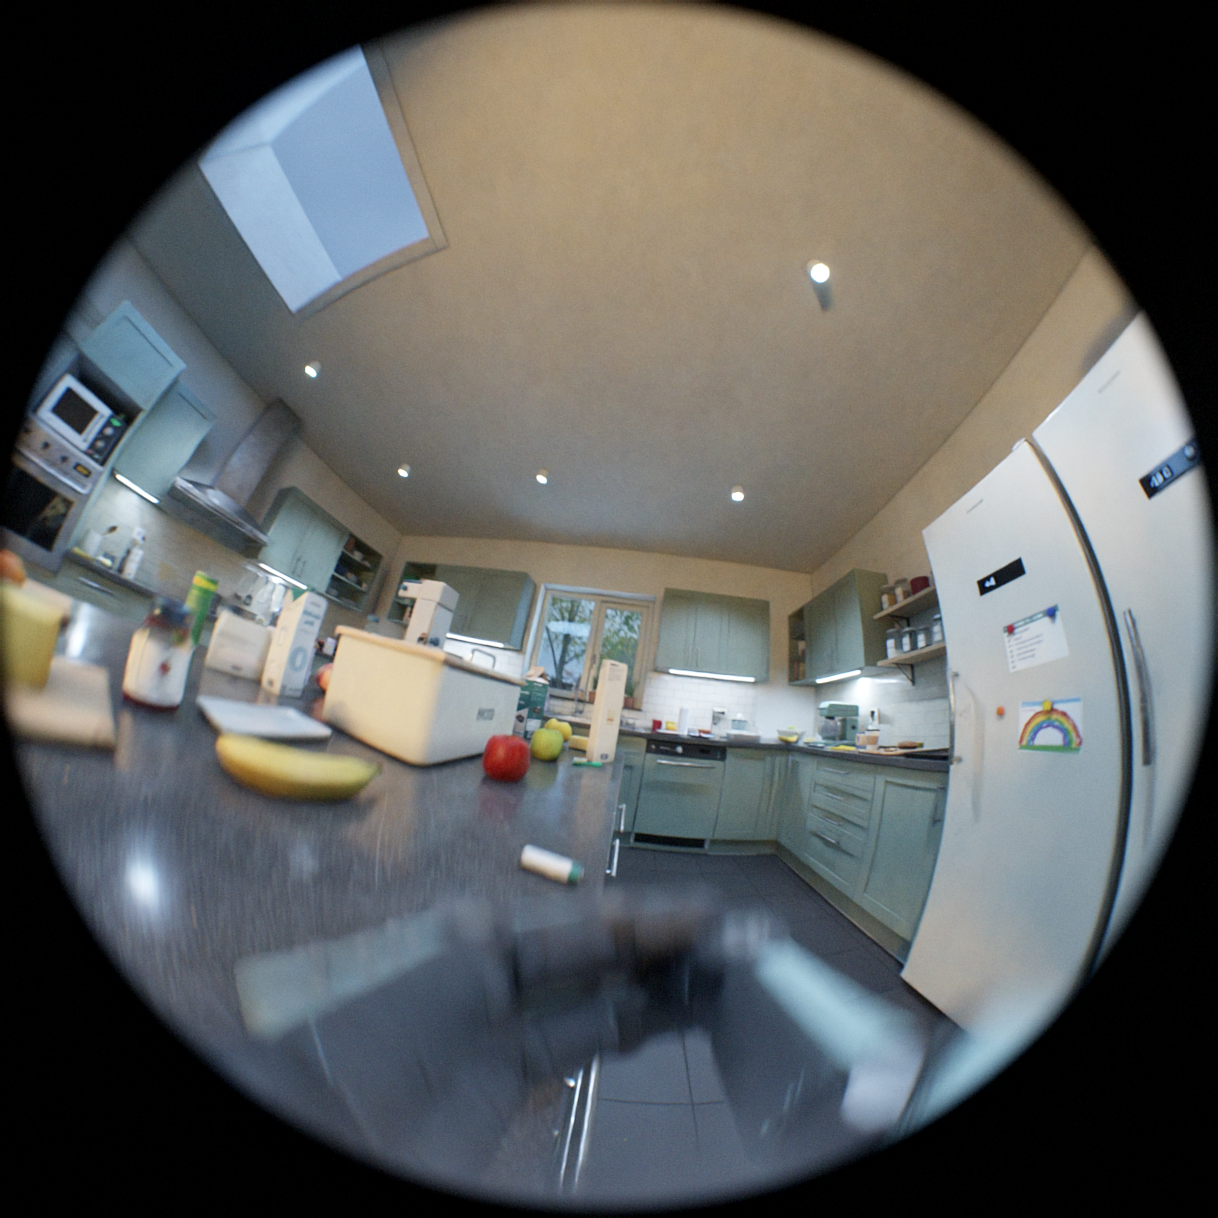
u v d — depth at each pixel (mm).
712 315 1011
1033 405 435
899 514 1620
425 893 120
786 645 2796
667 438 1812
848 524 2125
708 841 1825
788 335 991
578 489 2463
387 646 410
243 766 123
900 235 354
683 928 57
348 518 2736
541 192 551
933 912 380
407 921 92
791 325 939
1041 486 326
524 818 287
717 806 1872
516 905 136
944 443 1101
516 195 555
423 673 392
